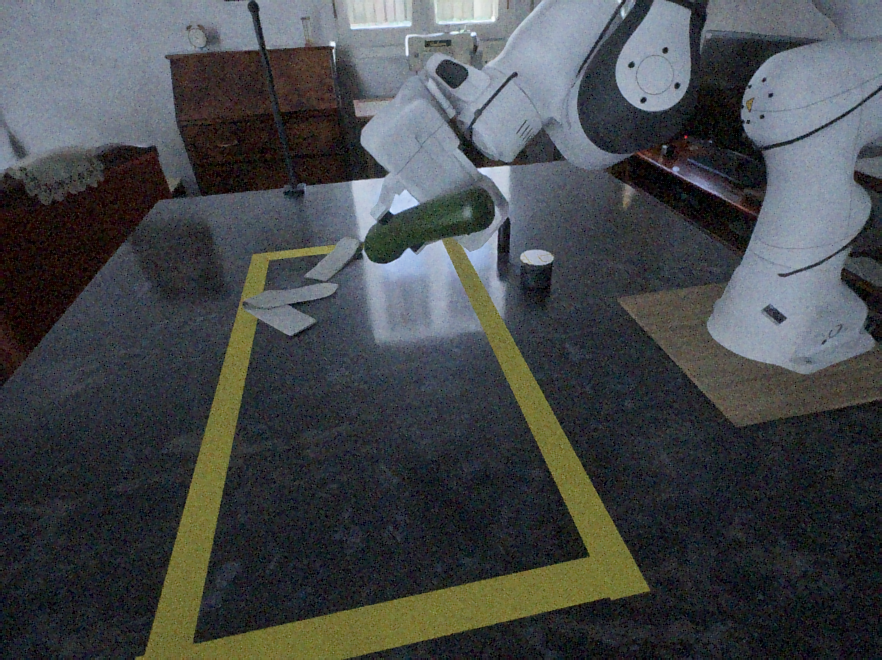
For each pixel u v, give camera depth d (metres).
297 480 0.546
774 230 0.603
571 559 0.459
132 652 0.407
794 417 0.596
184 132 2.423
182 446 0.594
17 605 0.443
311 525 0.499
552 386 0.659
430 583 0.445
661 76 0.386
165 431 0.616
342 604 0.433
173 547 0.484
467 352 0.728
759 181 1.817
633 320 0.781
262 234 1.123
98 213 1.426
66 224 1.328
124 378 0.707
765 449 0.557
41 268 1.267
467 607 0.426
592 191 1.276
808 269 0.597
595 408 0.621
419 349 0.738
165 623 0.425
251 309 0.846
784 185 0.567
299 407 0.643
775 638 0.398
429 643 0.404
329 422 0.619
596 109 0.410
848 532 0.471
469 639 0.406
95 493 0.542
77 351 0.767
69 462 0.580
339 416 0.627
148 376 0.709
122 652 0.407
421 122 0.452
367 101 2.683
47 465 0.577
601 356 0.708
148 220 1.223
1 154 2.726
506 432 0.593
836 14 0.533
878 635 0.397
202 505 0.523
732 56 1.861
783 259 0.606
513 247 1.017
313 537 0.487
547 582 0.442
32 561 0.477
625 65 0.388
